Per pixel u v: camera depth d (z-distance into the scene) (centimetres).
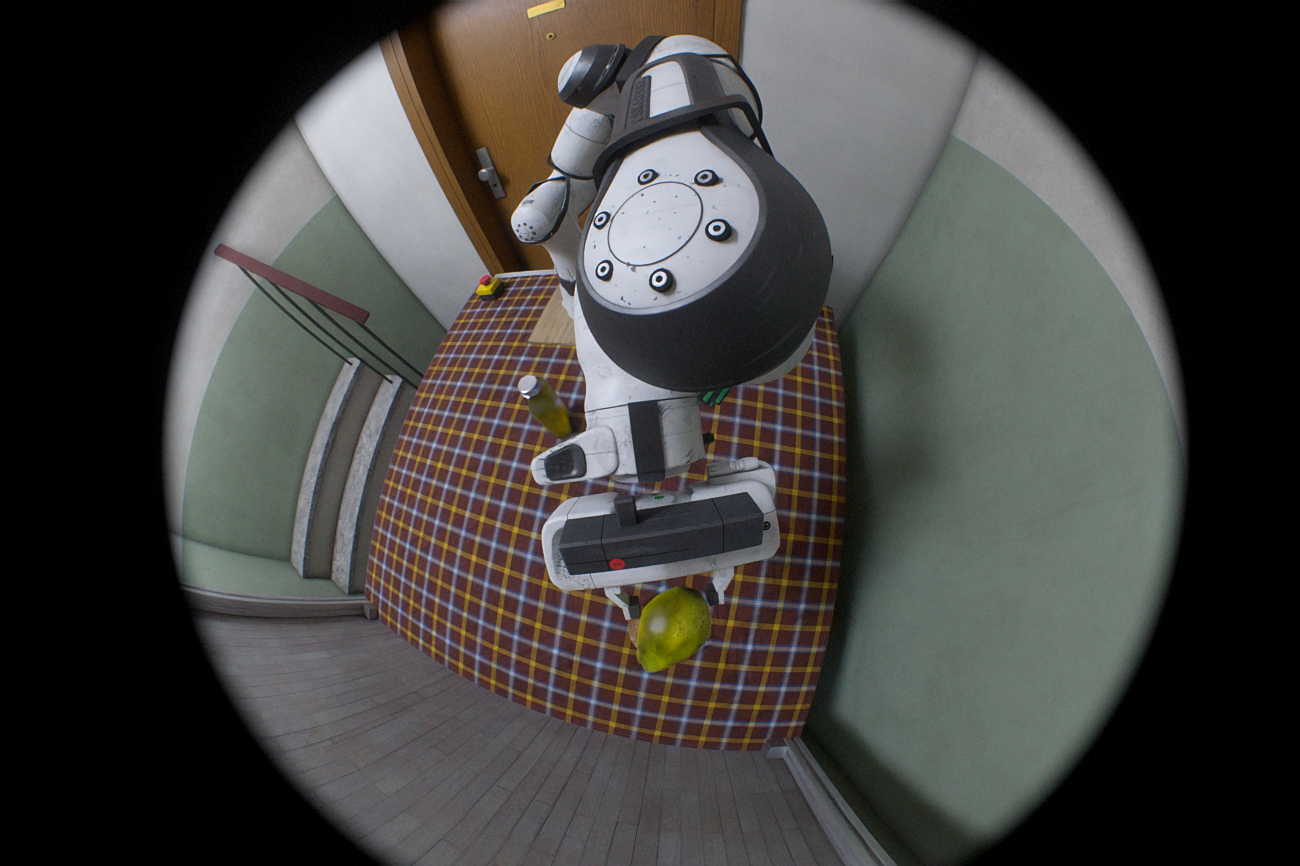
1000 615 23.6
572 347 72.8
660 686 48.2
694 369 9.4
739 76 9.9
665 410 19.1
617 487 61.3
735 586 54.8
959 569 36.7
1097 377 10.5
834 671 66.0
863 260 73.9
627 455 19.2
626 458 19.3
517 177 67.2
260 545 34.1
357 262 66.7
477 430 65.9
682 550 17.1
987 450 35.0
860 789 29.0
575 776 28.2
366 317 49.6
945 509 44.6
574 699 46.8
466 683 44.6
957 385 43.9
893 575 56.6
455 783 16.0
